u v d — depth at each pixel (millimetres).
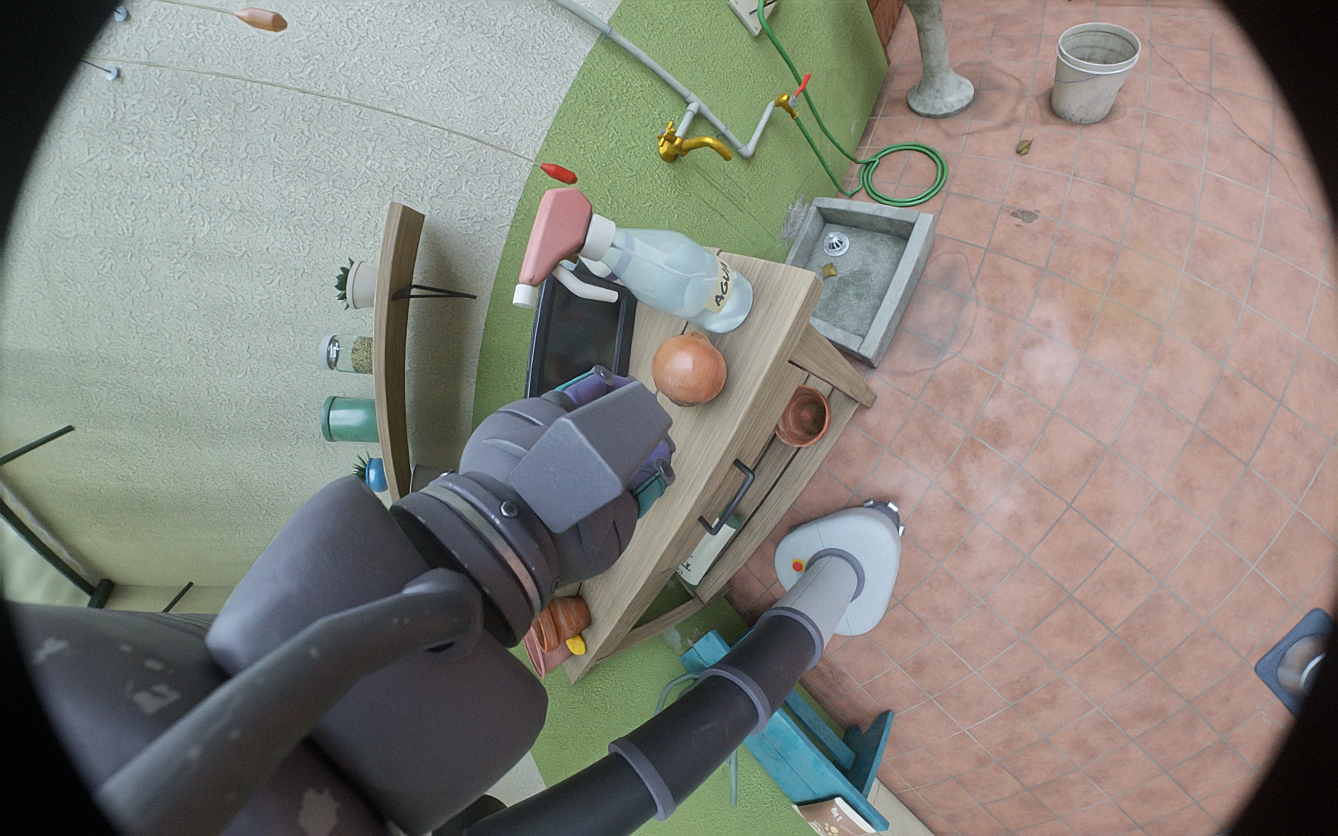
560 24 224
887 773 492
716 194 642
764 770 533
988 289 525
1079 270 296
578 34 251
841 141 722
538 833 91
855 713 681
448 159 298
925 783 376
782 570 799
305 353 290
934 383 681
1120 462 238
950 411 641
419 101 207
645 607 588
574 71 302
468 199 363
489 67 229
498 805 119
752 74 442
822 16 350
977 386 576
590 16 222
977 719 364
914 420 730
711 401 300
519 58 241
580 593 548
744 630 1104
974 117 400
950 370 640
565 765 434
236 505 237
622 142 447
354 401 344
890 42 499
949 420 643
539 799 125
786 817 382
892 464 778
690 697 284
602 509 63
